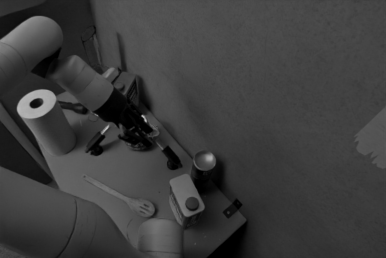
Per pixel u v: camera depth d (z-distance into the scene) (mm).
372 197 360
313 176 452
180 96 736
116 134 922
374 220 375
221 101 579
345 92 322
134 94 927
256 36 401
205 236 730
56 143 779
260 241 787
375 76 278
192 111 722
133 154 878
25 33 336
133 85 889
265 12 363
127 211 749
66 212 261
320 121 381
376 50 262
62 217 254
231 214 779
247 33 414
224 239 730
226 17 433
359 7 254
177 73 682
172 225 435
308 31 323
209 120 668
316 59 335
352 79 305
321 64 332
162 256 395
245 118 537
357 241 429
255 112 501
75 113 961
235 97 529
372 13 245
